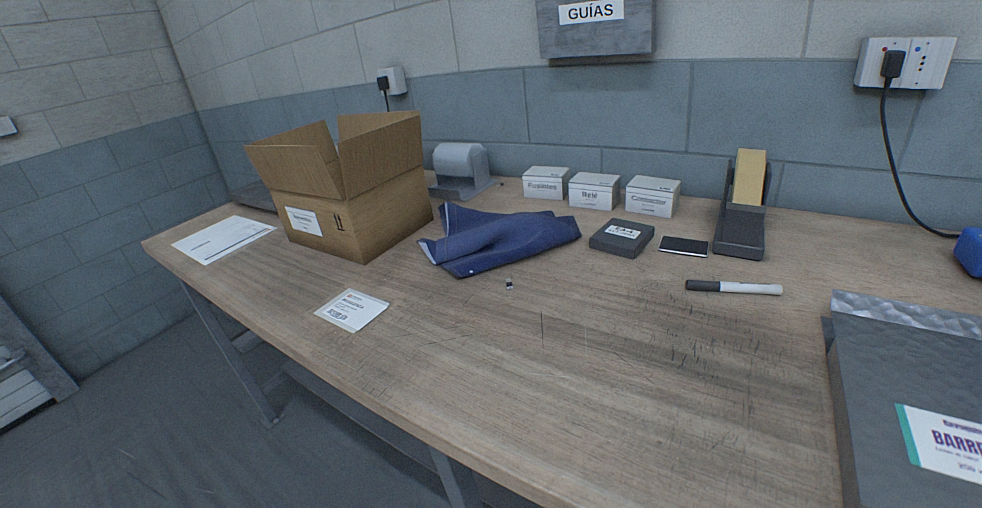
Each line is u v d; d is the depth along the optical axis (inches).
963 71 19.35
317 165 25.83
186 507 46.49
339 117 37.73
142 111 75.08
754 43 25.46
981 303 16.82
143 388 68.47
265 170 31.05
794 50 24.24
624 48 29.16
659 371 17.21
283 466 51.75
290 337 22.88
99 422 61.15
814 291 20.11
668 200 29.70
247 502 46.96
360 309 24.56
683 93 29.96
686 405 15.35
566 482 13.30
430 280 26.78
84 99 66.00
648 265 24.94
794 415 13.91
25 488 49.40
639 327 20.00
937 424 11.12
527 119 39.21
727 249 24.16
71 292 69.21
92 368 73.79
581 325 20.82
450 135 45.74
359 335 22.38
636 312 21.08
